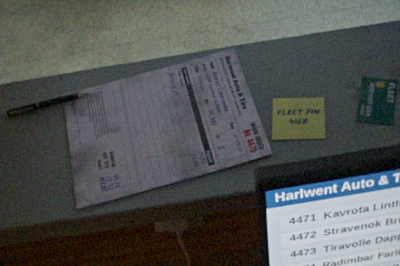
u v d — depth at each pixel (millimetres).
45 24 3178
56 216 1044
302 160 877
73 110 1175
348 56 1183
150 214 1042
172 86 1184
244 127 1107
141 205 1039
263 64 1194
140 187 1057
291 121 1105
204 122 1125
